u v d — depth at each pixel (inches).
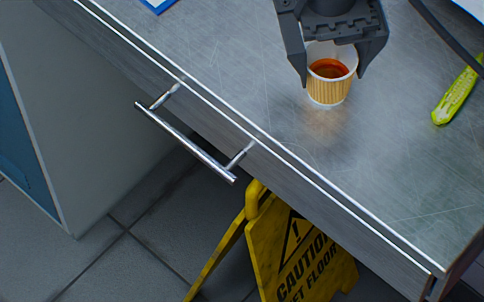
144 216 85.01
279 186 46.70
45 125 68.44
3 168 82.77
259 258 65.62
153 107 48.04
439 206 42.08
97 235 84.14
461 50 35.90
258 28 46.98
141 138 81.52
